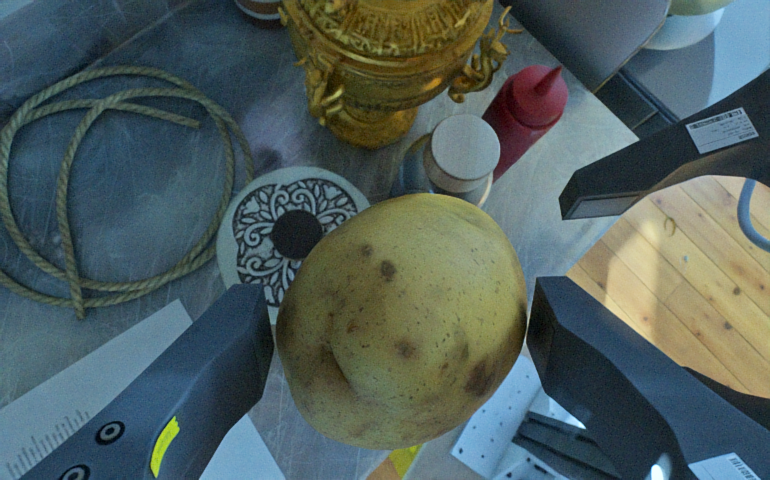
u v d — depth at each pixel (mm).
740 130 143
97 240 494
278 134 539
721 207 1459
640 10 494
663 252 1408
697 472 85
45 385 457
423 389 117
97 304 471
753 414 123
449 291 118
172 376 109
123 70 533
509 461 747
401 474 799
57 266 484
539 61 591
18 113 501
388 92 377
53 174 506
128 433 97
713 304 1382
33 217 494
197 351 116
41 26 462
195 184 517
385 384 116
